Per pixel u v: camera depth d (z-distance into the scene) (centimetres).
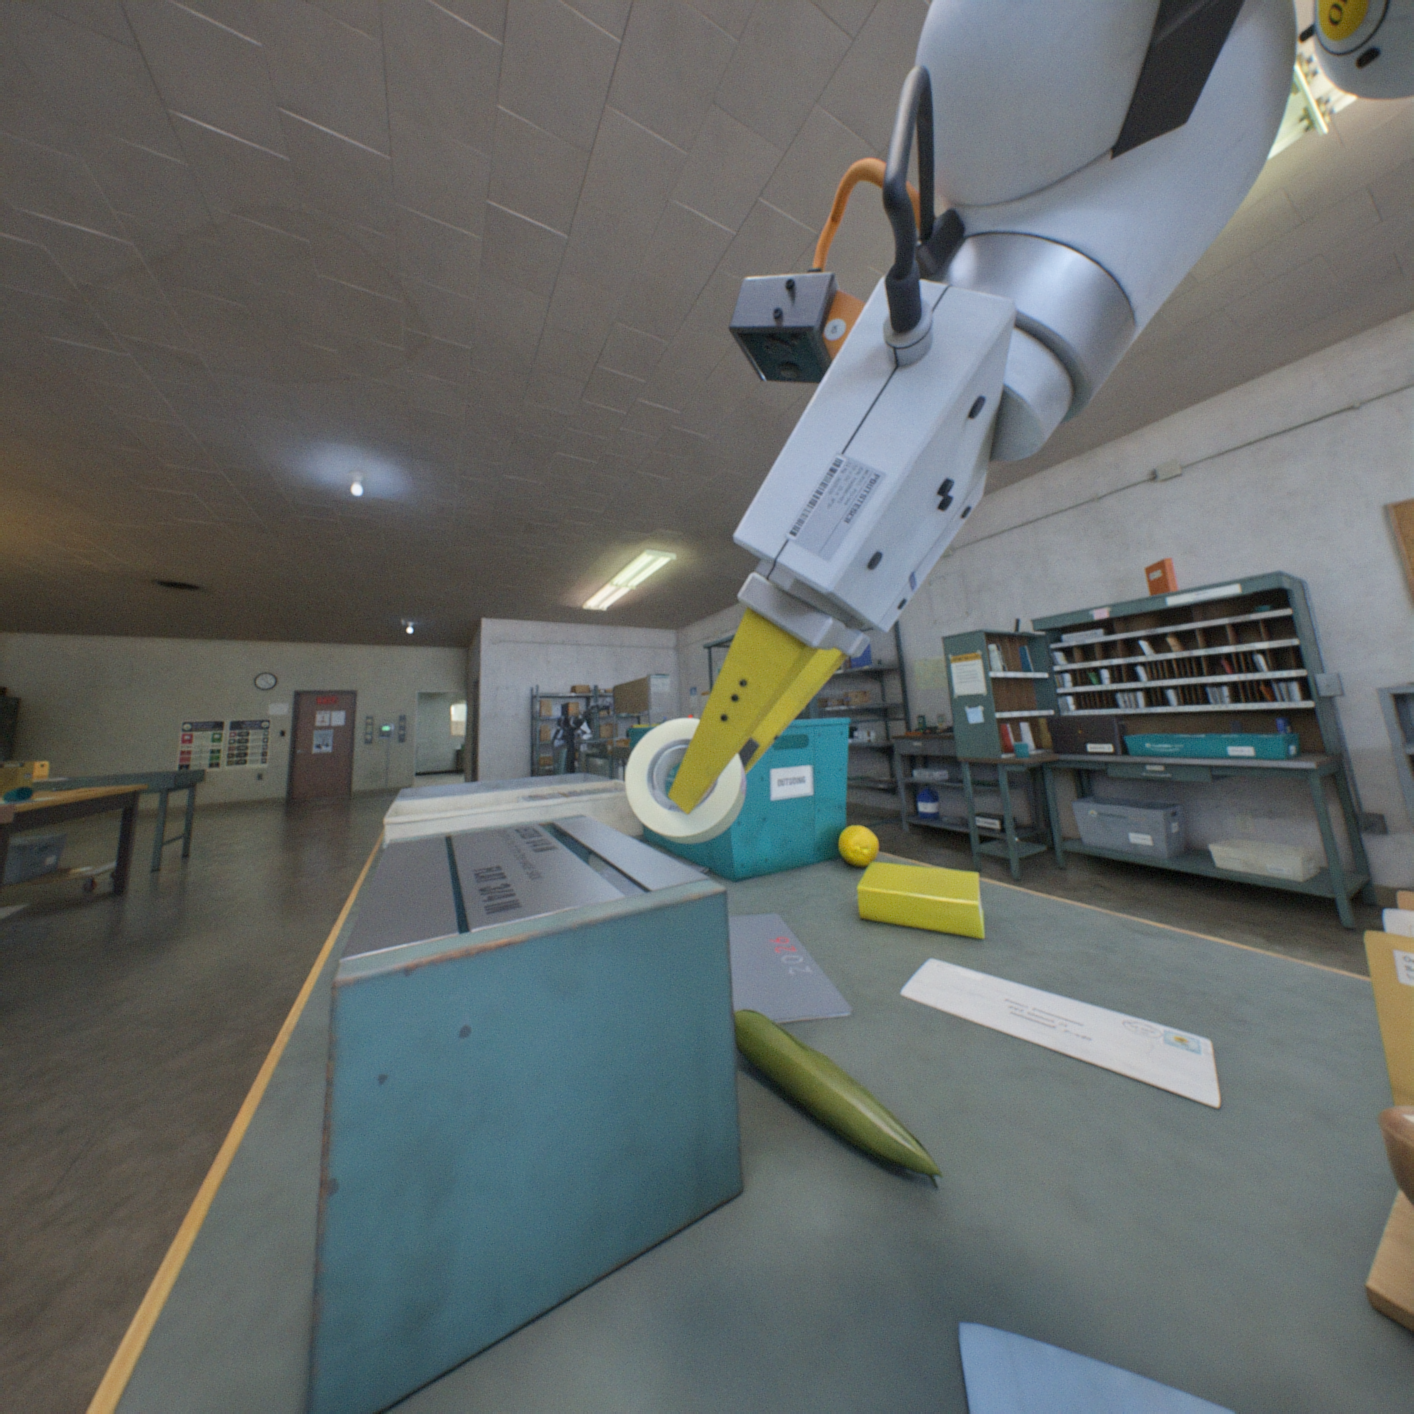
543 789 144.8
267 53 134.4
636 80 143.5
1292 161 172.9
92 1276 98.9
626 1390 20.8
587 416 296.3
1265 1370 20.6
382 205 174.0
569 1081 25.7
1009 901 72.4
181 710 835.4
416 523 434.0
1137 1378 20.2
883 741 486.4
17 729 744.9
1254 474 288.6
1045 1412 19.3
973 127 12.8
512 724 795.3
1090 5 10.5
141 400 265.8
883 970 54.4
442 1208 22.4
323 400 272.2
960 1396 20.2
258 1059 164.8
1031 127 12.2
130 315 213.5
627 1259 25.7
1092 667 342.3
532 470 354.7
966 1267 24.9
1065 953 56.3
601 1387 21.0
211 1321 24.0
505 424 300.5
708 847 94.2
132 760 798.2
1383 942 26.2
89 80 138.2
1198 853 293.0
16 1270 100.8
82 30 128.6
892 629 500.7
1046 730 348.3
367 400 273.7
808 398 288.9
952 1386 20.5
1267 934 220.6
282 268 195.4
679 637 959.2
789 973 53.9
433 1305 21.7
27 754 745.8
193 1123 138.0
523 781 176.1
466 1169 23.0
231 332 224.6
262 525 424.0
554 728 826.6
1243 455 292.8
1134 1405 19.4
